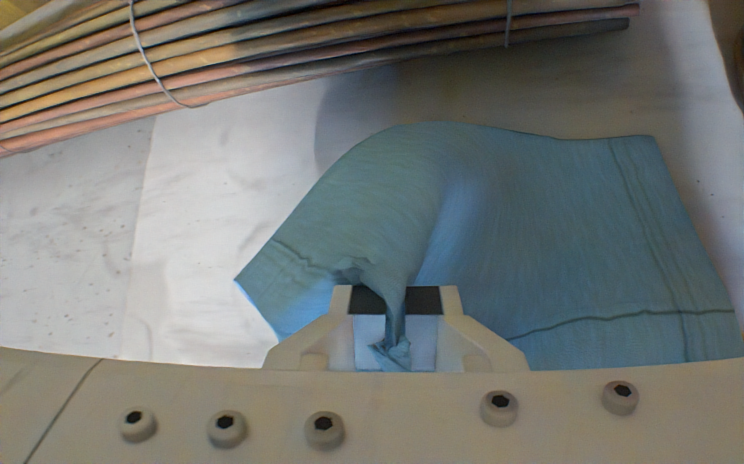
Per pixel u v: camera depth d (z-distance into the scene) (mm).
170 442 67
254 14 236
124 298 327
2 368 80
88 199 373
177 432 69
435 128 208
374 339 118
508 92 261
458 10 212
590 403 71
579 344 157
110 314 328
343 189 174
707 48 225
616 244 201
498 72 267
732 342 140
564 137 242
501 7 207
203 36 252
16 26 542
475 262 193
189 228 315
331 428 66
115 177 368
